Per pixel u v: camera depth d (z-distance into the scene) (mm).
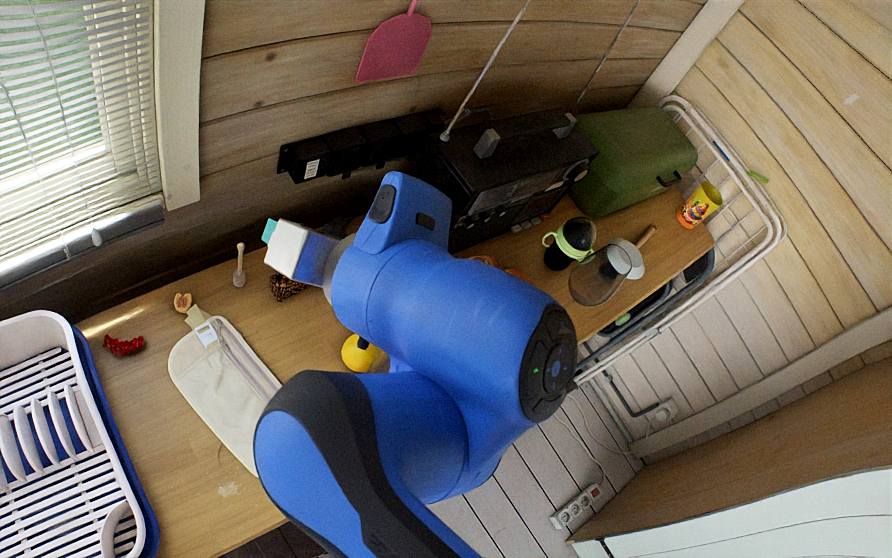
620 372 1925
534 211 1040
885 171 896
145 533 531
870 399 911
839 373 1144
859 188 955
